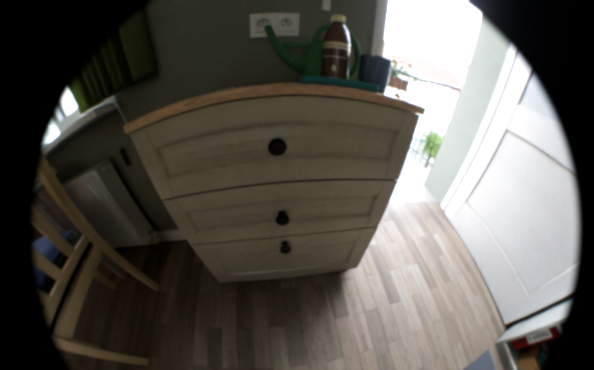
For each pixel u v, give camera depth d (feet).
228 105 0.749
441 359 1.584
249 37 0.987
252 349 1.835
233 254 1.822
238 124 0.851
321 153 1.123
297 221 1.577
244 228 1.520
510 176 1.697
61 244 0.629
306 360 1.783
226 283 2.453
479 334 1.686
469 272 2.570
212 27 0.799
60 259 0.648
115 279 2.111
